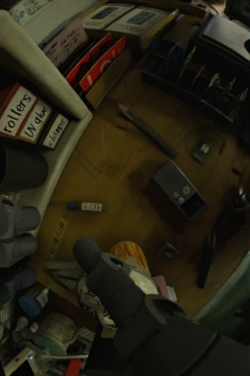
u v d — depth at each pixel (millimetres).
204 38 136
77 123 208
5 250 57
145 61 207
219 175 228
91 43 175
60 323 251
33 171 180
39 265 274
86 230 255
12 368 133
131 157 234
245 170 223
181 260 251
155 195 240
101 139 233
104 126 230
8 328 240
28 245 75
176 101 216
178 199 224
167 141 227
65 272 258
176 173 219
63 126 200
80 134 225
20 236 72
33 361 232
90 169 241
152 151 231
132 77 214
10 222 53
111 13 145
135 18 147
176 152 226
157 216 244
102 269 63
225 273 250
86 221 252
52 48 129
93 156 238
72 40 143
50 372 401
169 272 256
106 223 251
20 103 106
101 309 113
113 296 51
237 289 1055
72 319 291
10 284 57
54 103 160
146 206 243
